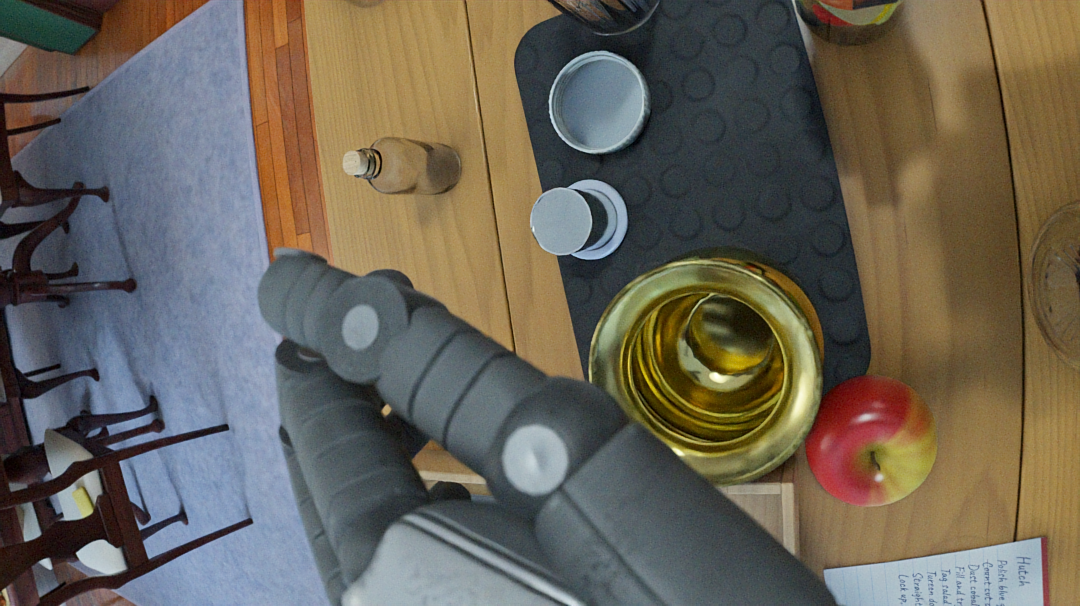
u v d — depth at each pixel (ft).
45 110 7.416
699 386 1.231
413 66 1.481
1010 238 0.972
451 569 0.317
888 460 0.961
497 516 0.355
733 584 0.288
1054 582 0.980
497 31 1.368
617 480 0.331
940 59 0.984
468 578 0.312
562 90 1.284
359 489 0.378
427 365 0.394
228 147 5.348
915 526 1.106
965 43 0.959
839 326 1.125
